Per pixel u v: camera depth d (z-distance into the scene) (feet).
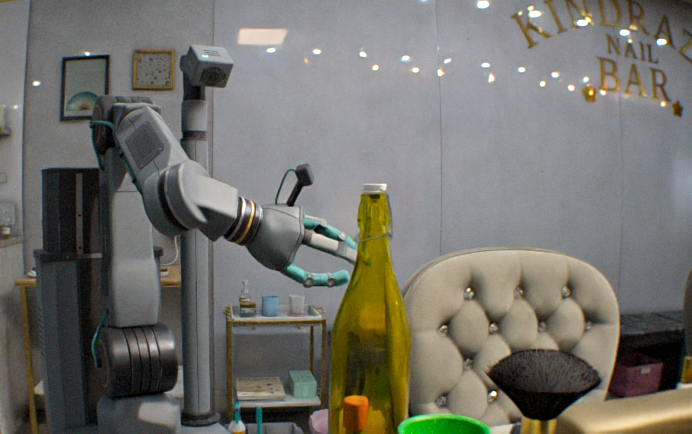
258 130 9.650
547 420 1.855
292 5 9.484
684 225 10.430
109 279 3.180
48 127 9.421
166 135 2.705
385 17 9.607
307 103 9.662
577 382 1.728
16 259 9.203
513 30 9.779
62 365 3.646
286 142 9.699
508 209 10.079
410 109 9.788
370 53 9.651
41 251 3.689
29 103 9.356
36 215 9.545
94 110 3.279
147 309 3.241
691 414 1.957
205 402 3.876
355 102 9.714
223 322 9.905
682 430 1.934
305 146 9.727
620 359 10.575
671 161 10.270
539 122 9.974
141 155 2.708
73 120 9.442
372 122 9.765
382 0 9.574
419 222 9.981
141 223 3.240
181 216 2.422
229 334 8.573
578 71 9.940
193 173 2.488
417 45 9.691
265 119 9.640
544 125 9.986
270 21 9.487
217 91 9.542
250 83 9.567
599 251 10.303
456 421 1.784
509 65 9.836
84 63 9.341
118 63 9.405
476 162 9.956
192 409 3.857
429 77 9.758
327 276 2.849
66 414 3.677
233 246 9.799
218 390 10.005
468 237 10.070
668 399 2.075
